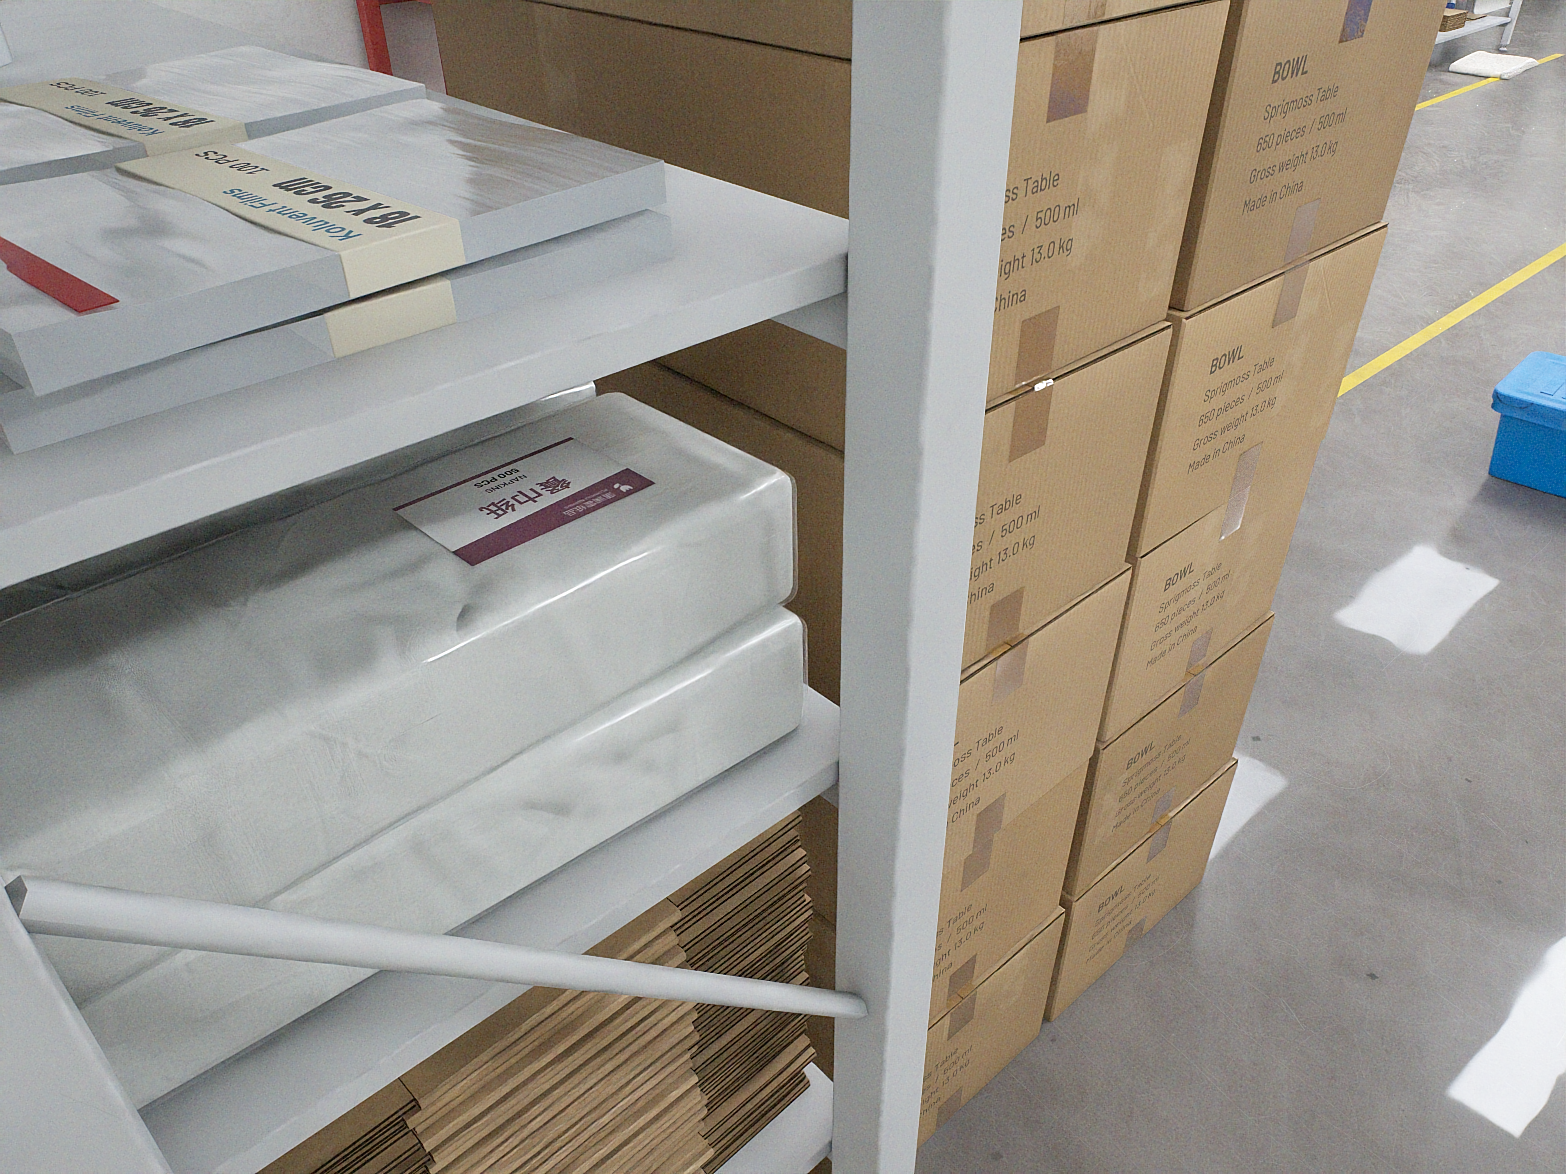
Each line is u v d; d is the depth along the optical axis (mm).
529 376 426
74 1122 364
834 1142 900
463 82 1043
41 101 607
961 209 470
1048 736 1251
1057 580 1121
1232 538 1386
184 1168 486
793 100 749
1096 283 957
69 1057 353
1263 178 1065
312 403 393
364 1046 532
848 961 765
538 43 933
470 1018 555
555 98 947
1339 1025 1675
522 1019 656
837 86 716
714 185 599
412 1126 618
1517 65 6913
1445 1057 1631
